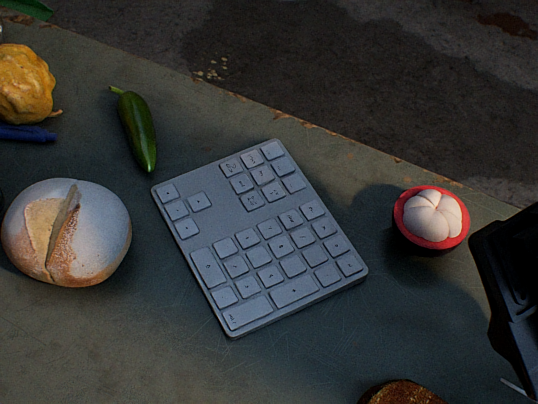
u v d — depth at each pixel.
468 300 0.545
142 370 0.501
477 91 1.782
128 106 0.614
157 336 0.517
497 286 0.355
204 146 0.624
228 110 0.650
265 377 0.503
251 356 0.512
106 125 0.634
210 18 1.899
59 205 0.514
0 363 0.498
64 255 0.501
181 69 1.780
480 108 1.748
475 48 1.879
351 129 1.686
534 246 0.345
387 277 0.555
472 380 0.506
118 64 0.680
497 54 1.870
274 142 0.615
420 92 1.769
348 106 1.729
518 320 0.358
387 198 0.599
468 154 1.658
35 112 0.605
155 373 0.500
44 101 0.605
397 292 0.547
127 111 0.613
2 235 0.520
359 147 0.631
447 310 0.540
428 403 0.482
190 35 1.856
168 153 0.618
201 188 0.589
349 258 0.551
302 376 0.504
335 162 0.620
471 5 1.988
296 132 0.638
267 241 0.561
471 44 1.888
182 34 1.858
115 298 0.534
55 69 0.673
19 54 0.592
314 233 0.566
